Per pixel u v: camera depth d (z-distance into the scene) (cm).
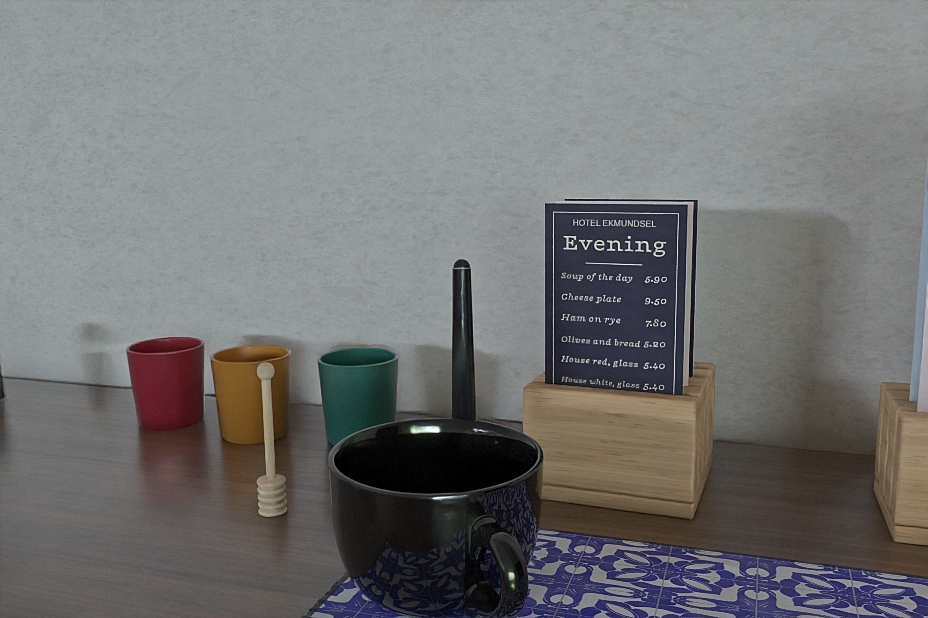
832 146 71.6
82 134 95.2
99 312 98.6
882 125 70.2
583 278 62.9
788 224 73.7
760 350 76.1
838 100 70.9
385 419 84.9
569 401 62.9
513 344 83.4
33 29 95.0
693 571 53.6
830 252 73.0
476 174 81.7
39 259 100.1
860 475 68.8
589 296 62.9
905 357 72.5
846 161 71.5
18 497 67.1
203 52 88.8
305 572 54.5
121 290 97.1
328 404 91.0
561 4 76.6
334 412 87.4
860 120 70.6
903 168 70.2
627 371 62.8
